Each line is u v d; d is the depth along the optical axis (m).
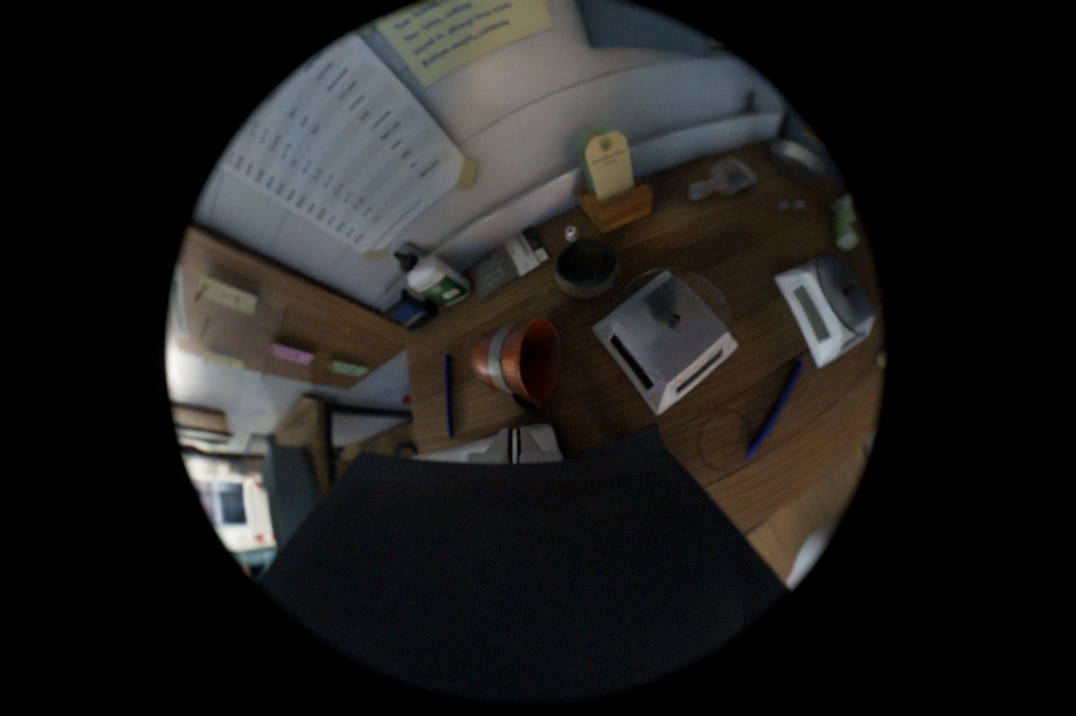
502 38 0.091
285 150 0.102
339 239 0.231
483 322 0.307
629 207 0.230
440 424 0.291
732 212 0.193
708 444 0.158
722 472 0.144
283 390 0.500
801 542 0.126
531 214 0.294
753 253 0.174
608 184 0.220
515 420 0.248
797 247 0.144
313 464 0.520
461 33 0.079
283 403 0.574
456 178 0.228
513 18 0.073
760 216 0.173
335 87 0.080
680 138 0.199
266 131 0.072
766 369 0.147
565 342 0.249
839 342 0.091
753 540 0.182
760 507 0.113
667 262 0.220
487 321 0.306
